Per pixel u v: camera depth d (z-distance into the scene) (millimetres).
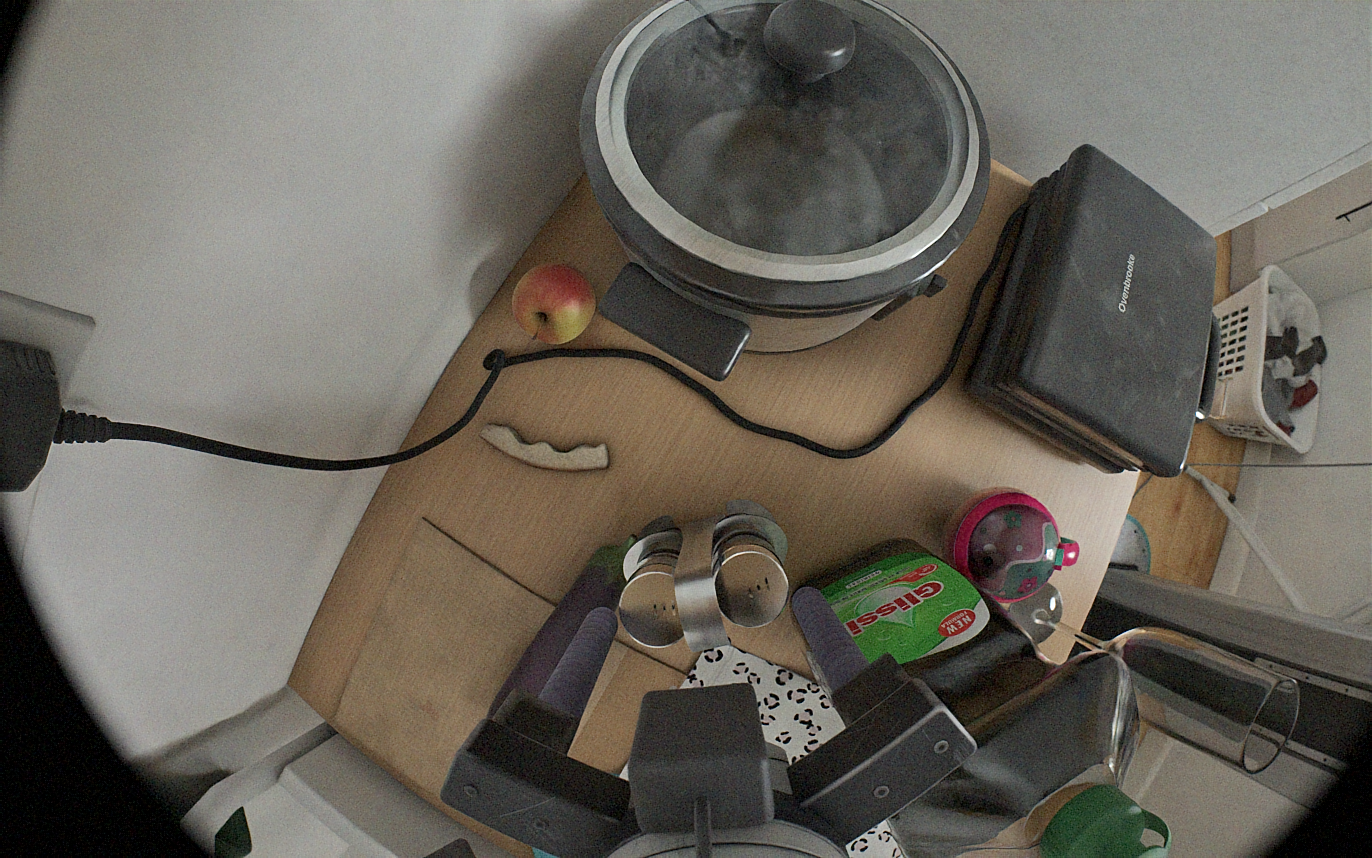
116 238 89
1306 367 883
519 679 243
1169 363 270
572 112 330
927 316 370
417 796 233
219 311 142
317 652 262
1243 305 1043
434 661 271
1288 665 304
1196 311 283
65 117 59
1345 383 805
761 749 79
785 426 342
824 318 225
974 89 403
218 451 140
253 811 207
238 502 178
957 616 189
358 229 203
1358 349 791
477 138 254
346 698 251
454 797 73
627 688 278
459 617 284
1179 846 495
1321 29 160
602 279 366
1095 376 265
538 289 298
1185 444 254
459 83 218
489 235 316
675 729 87
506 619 287
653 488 324
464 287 317
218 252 133
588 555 308
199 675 155
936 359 361
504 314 354
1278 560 791
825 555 316
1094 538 323
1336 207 817
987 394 322
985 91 398
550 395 339
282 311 176
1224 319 1122
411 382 305
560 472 324
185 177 108
